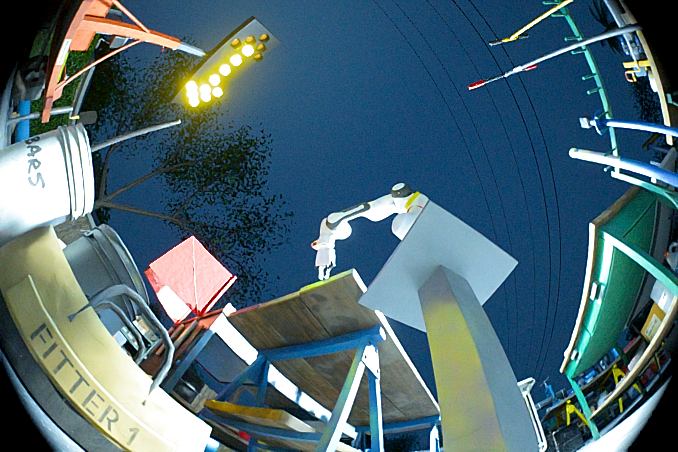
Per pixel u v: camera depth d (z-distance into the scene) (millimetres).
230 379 1237
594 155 511
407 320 586
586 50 267
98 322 138
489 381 202
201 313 1062
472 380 226
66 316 94
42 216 179
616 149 380
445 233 475
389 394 1033
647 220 296
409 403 1063
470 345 274
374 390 622
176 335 979
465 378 241
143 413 126
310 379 1069
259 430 411
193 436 165
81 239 290
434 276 501
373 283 554
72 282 119
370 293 568
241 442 721
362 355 655
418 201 956
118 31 586
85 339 108
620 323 510
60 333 77
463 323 320
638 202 346
